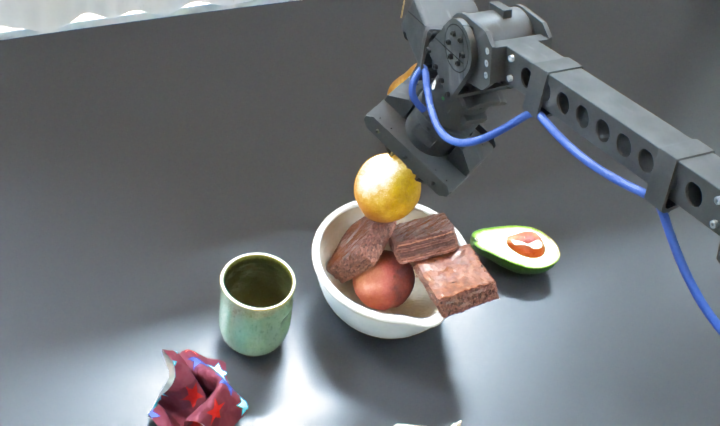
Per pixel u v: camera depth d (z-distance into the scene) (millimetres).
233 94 1530
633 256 1416
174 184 1395
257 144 1466
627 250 1423
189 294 1277
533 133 1558
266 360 1227
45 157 1397
